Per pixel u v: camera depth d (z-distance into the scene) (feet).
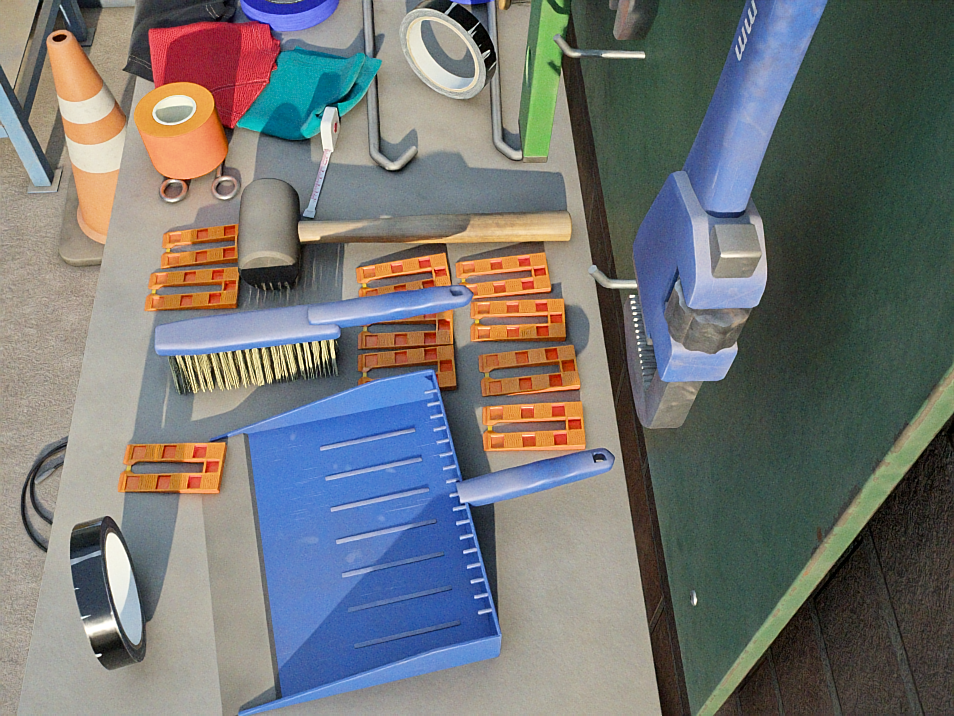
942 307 0.979
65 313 7.126
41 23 7.883
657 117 2.174
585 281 3.258
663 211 1.320
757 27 1.014
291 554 2.720
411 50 3.654
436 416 2.796
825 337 1.282
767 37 0.998
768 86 1.047
